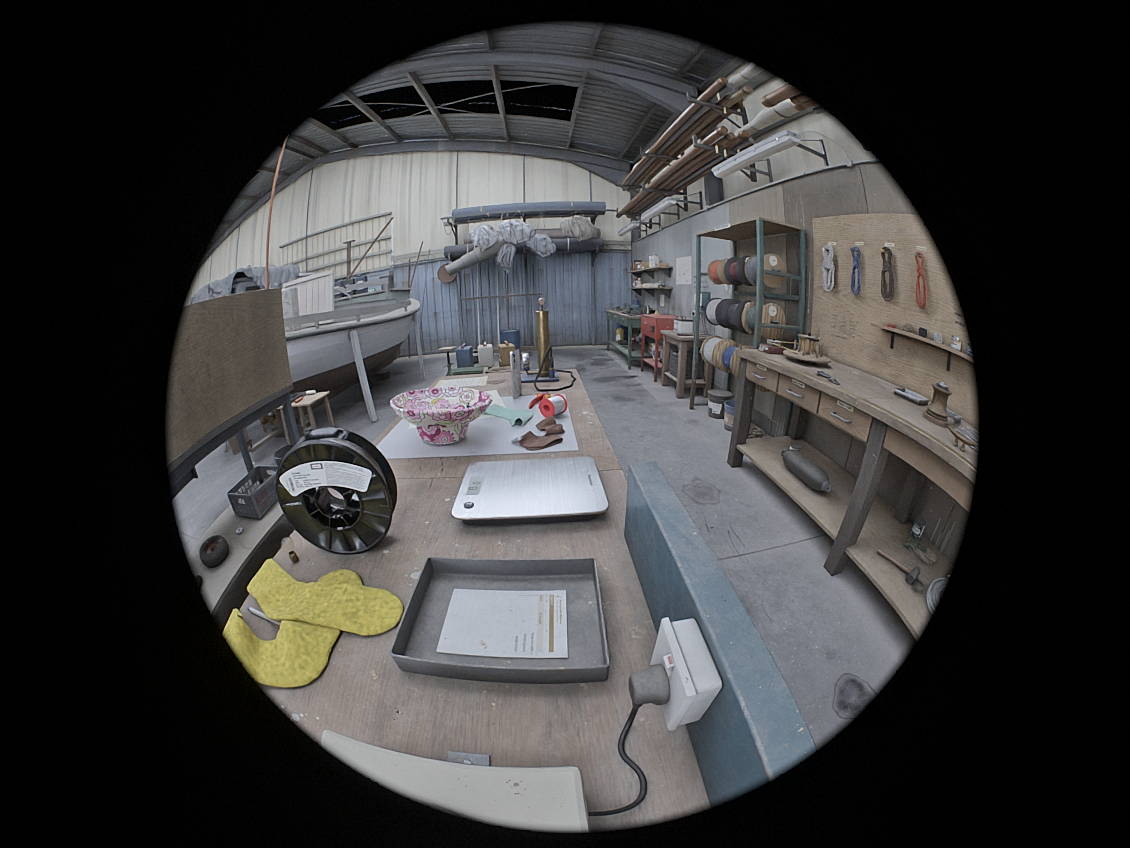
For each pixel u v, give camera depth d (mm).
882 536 1330
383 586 425
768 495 2183
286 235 6447
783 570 1519
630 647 349
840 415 1404
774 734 132
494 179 6801
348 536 470
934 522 1167
